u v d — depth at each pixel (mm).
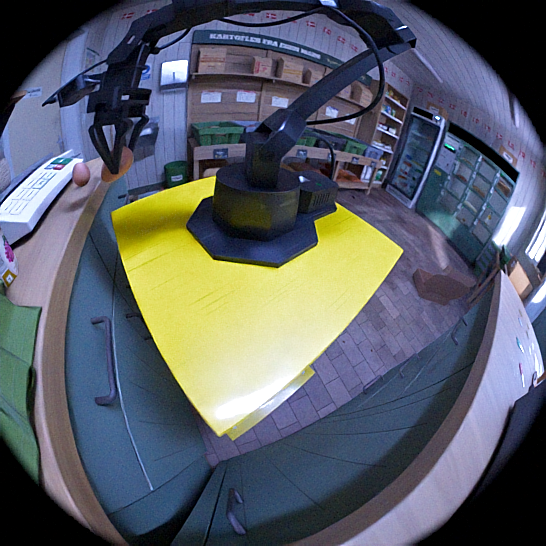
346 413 550
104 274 307
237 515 116
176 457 284
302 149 1758
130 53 75
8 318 71
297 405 841
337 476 158
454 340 320
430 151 1933
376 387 664
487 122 798
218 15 72
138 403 269
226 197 248
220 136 1478
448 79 755
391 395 406
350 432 328
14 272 103
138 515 63
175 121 1570
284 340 200
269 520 94
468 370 166
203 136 1366
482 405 76
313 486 156
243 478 282
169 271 241
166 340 182
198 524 90
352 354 1048
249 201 240
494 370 100
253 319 212
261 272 257
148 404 312
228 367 175
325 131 2107
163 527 71
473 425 66
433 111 1541
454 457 51
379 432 232
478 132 1072
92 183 274
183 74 1106
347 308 235
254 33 931
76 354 150
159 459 212
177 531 81
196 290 227
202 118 1659
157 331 186
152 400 345
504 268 888
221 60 1061
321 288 251
